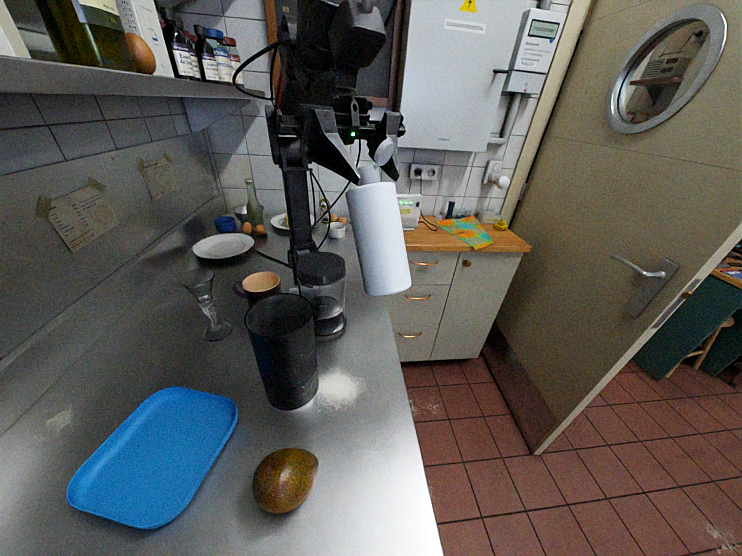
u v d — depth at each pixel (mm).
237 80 867
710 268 655
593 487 1159
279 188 1227
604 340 906
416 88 967
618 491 1151
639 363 1771
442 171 1270
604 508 1096
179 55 555
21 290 449
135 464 386
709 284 1423
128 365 526
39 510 337
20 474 366
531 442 1256
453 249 1113
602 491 1149
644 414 1472
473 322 1422
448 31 885
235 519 346
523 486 1147
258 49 945
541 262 1226
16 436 405
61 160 520
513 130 1199
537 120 1173
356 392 513
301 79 327
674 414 1483
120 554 311
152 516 340
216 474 386
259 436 434
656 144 759
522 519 1051
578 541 1003
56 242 507
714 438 1378
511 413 1430
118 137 656
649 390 1611
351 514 359
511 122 1137
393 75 1018
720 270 1402
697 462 1271
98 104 601
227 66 772
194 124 967
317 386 501
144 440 414
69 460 385
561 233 1110
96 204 591
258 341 372
